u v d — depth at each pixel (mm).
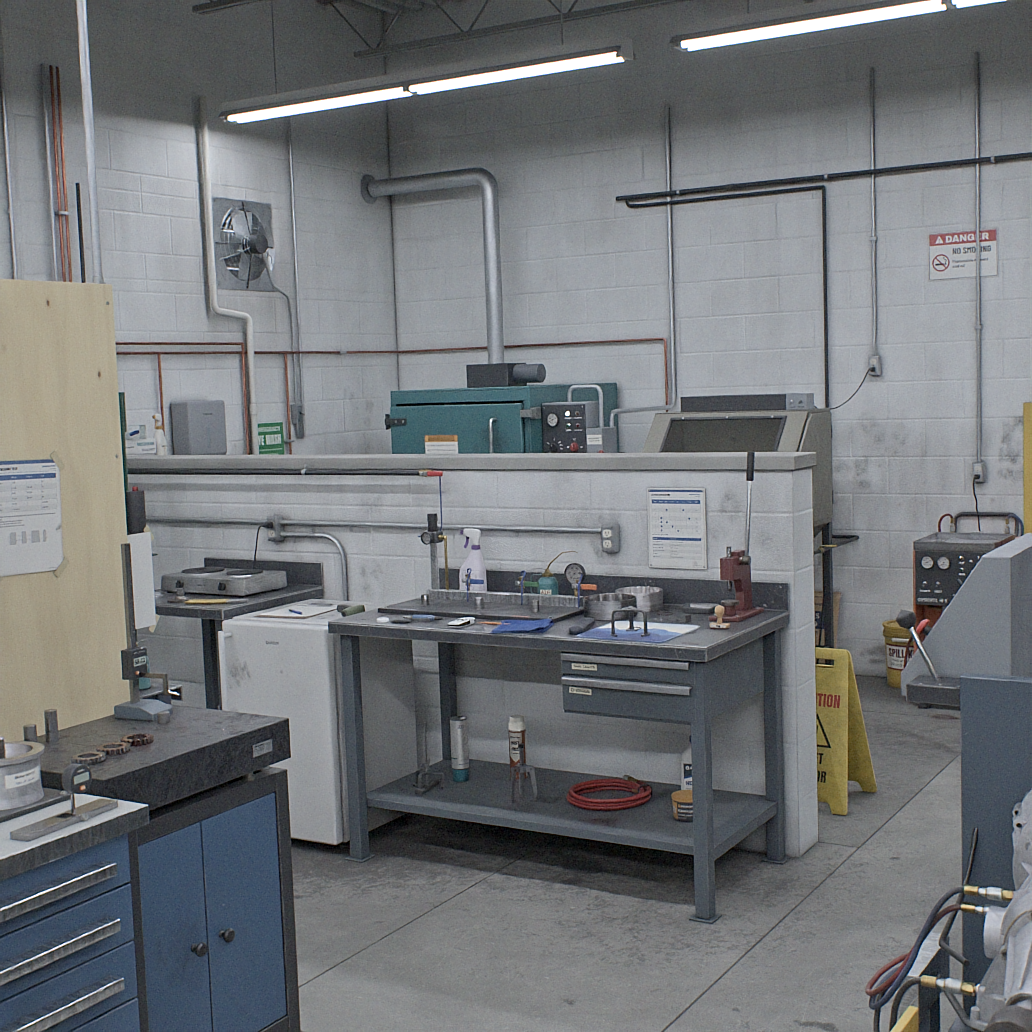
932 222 7690
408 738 5708
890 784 5994
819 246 8017
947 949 2757
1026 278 7474
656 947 4377
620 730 5451
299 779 5381
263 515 6250
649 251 8546
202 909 3388
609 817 4954
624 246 8625
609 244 8675
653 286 8554
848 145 7880
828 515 7671
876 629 8062
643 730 5401
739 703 4811
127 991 2942
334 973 4270
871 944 4341
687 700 4528
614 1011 3947
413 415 8187
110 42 7375
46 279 7051
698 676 4503
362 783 5265
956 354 7693
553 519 5511
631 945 4399
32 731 3396
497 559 5659
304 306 8724
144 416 7620
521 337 9049
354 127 9112
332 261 8946
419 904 4810
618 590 5248
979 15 7467
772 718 5051
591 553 5441
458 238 9216
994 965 2474
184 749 3327
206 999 3404
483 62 6960
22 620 3587
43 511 3635
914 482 7873
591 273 8755
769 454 5112
